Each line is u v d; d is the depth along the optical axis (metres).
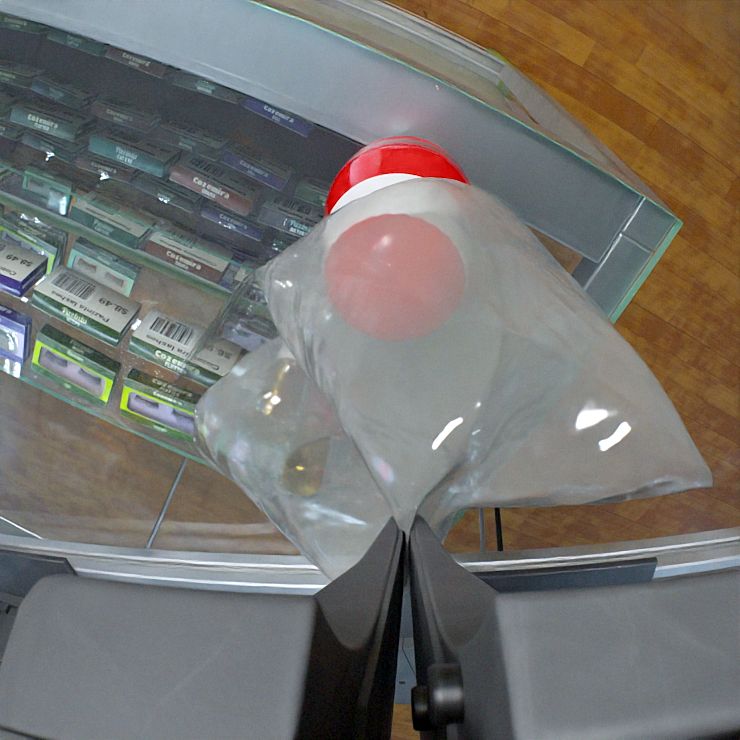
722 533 0.396
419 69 0.264
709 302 1.311
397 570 0.106
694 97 1.063
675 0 0.959
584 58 1.058
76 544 0.472
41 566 0.444
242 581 0.429
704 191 1.170
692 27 0.983
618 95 1.089
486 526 1.768
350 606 0.083
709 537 0.396
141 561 0.457
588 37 1.033
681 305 1.325
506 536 1.787
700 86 1.048
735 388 1.431
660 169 1.160
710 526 1.715
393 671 0.108
